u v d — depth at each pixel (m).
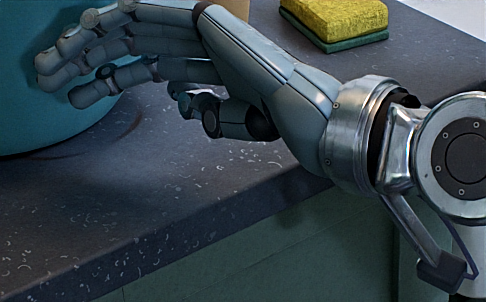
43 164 0.891
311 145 0.664
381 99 0.648
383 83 0.658
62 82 0.790
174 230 0.829
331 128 0.652
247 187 0.856
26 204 0.848
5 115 0.846
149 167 0.881
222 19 0.701
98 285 0.807
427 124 0.620
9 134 0.866
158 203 0.842
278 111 0.670
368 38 1.024
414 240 0.696
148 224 0.822
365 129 0.643
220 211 0.849
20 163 0.893
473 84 0.965
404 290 1.086
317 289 1.024
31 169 0.886
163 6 0.722
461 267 0.704
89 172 0.879
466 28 1.544
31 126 0.866
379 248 1.053
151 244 0.822
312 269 1.009
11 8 0.788
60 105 0.861
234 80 0.733
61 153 0.902
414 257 1.075
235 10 0.994
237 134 0.747
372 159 0.646
